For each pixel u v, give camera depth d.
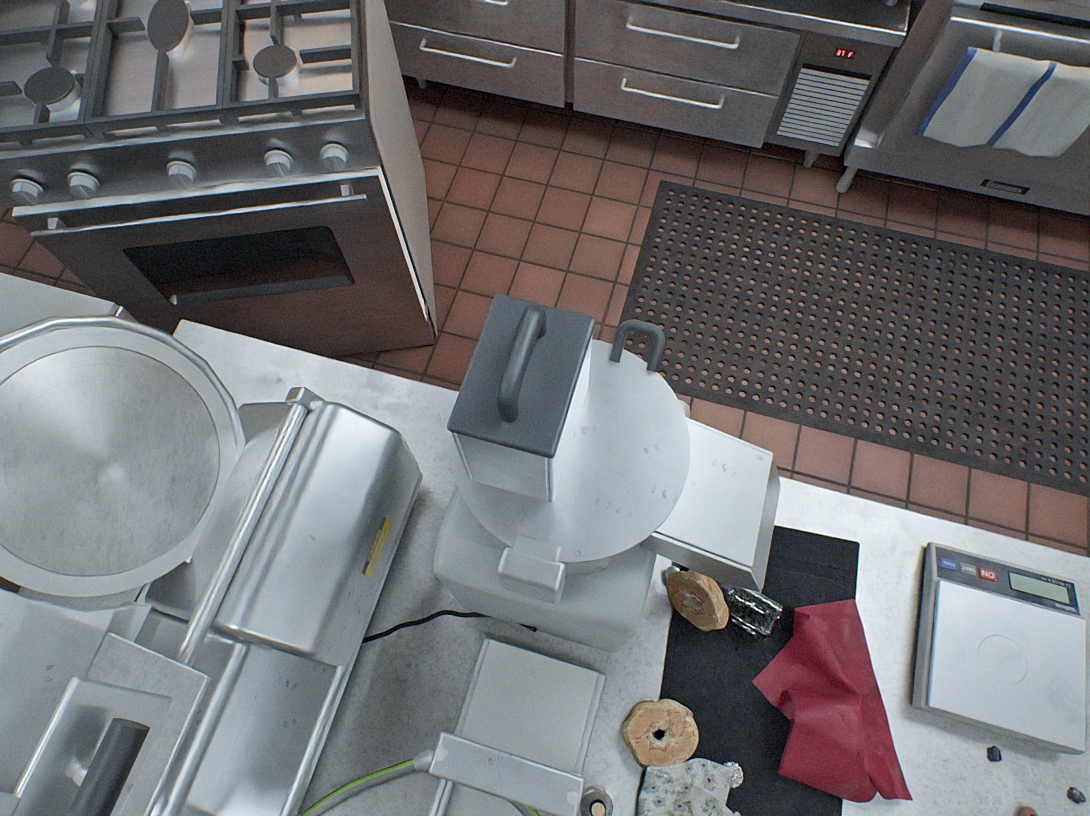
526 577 0.655
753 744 0.933
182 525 0.868
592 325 0.612
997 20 1.708
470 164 2.468
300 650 0.796
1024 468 1.998
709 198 2.380
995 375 2.109
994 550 1.028
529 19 2.092
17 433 0.740
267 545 0.804
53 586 0.763
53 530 0.764
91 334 0.794
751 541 0.720
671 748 0.908
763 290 2.238
